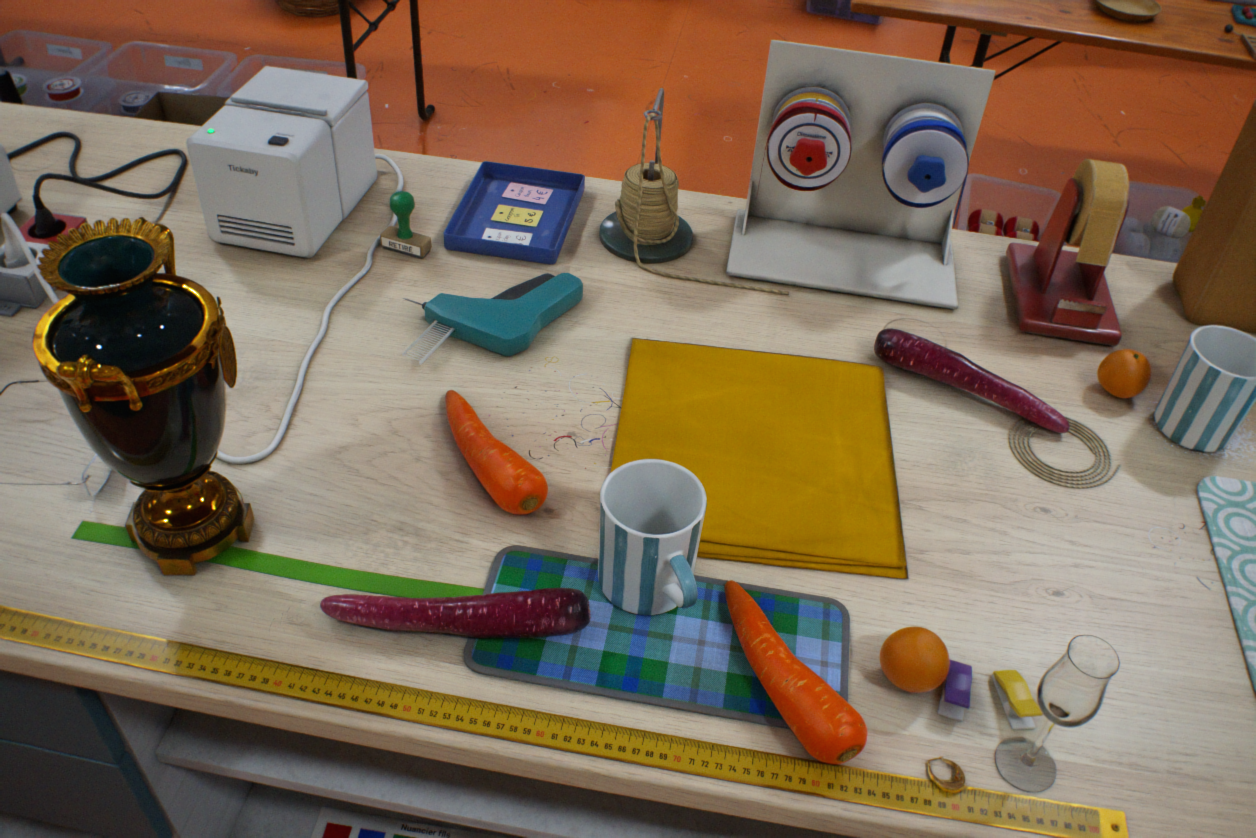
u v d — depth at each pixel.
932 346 1.060
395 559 0.873
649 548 0.780
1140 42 2.156
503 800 0.977
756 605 0.829
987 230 2.867
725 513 0.925
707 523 0.915
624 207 1.197
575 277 1.133
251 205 1.132
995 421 1.042
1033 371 1.104
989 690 0.813
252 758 0.991
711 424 1.007
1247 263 1.119
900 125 1.121
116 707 0.909
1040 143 3.416
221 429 0.795
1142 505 0.969
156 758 0.996
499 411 1.011
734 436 0.997
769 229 1.252
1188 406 1.001
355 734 0.769
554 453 0.974
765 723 0.778
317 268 1.162
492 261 1.190
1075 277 1.199
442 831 1.216
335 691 0.778
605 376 1.057
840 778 0.750
